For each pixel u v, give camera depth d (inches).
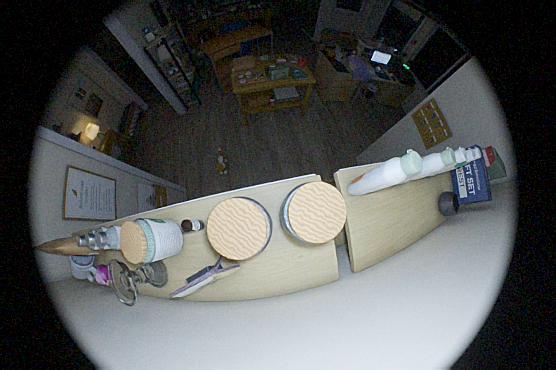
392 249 12.17
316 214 7.47
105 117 57.03
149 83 98.75
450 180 13.17
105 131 59.42
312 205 7.53
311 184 7.67
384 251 12.18
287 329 6.86
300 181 13.12
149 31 28.79
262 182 82.69
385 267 10.52
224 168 83.88
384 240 12.33
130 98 71.69
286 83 56.67
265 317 8.61
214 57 57.74
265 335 6.53
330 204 7.53
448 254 6.39
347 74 60.25
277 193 12.99
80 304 5.25
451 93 16.33
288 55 58.00
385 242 12.30
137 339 4.42
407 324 3.67
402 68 56.33
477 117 11.92
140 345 4.02
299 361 4.09
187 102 86.21
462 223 8.75
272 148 85.23
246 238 7.34
